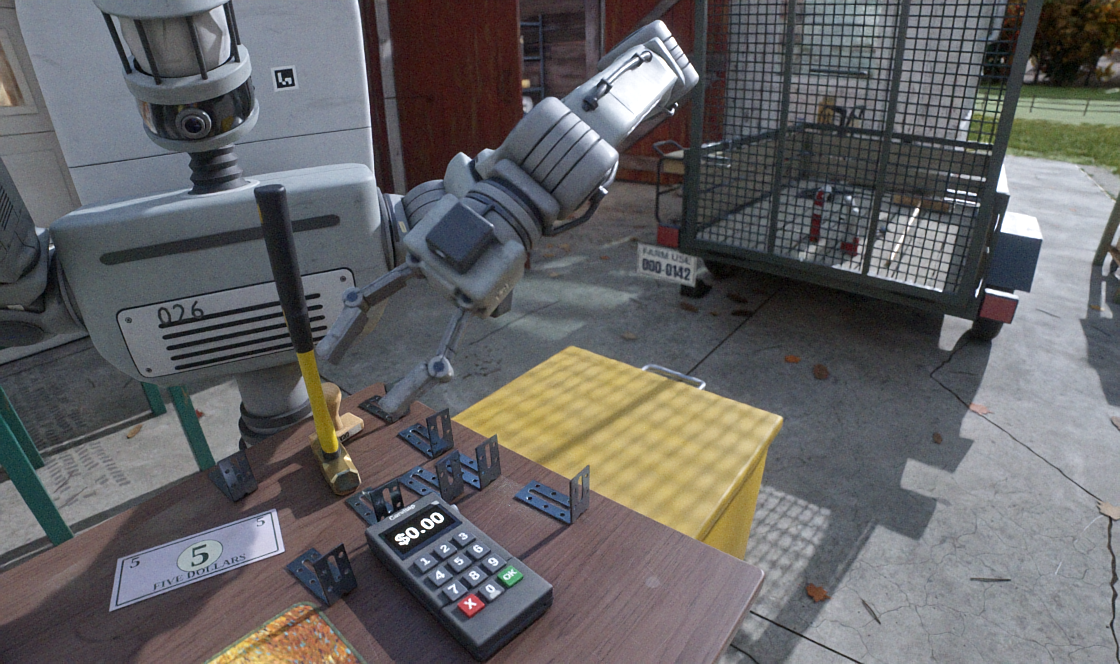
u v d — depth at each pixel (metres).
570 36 5.946
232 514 0.525
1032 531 1.378
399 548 0.458
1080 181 6.475
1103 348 2.322
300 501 0.546
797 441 1.823
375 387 0.749
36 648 0.381
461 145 3.316
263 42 0.722
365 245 0.712
